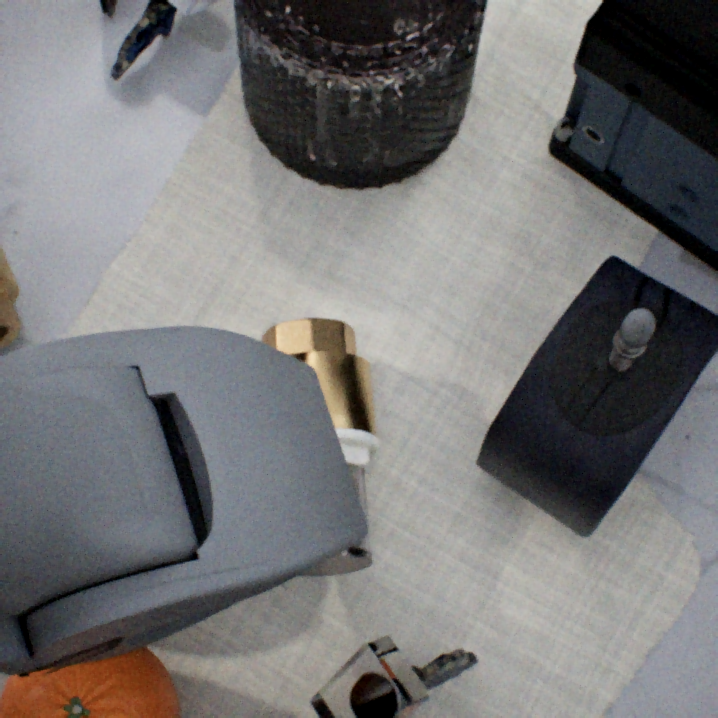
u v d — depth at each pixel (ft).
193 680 2.040
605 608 2.077
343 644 2.057
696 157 2.010
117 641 1.699
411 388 2.154
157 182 2.233
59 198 2.223
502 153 2.252
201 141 2.247
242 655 2.050
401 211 2.224
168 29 2.277
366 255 2.205
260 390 1.772
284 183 2.232
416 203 2.228
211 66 2.284
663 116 1.984
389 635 2.061
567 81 2.285
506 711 2.038
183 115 2.262
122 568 1.575
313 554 1.728
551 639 2.064
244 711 2.031
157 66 2.282
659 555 2.098
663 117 1.986
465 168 2.244
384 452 2.128
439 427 2.140
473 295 2.192
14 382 1.640
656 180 2.119
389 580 2.081
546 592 2.081
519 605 2.076
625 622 2.073
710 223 2.117
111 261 2.199
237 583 1.651
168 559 1.610
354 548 1.975
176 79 2.277
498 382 2.159
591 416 1.879
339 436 1.991
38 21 2.298
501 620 2.070
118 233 2.210
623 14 1.900
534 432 1.909
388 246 2.210
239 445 1.717
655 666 2.061
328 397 2.002
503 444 1.940
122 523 1.570
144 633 1.795
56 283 2.188
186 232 2.209
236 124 2.256
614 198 2.233
